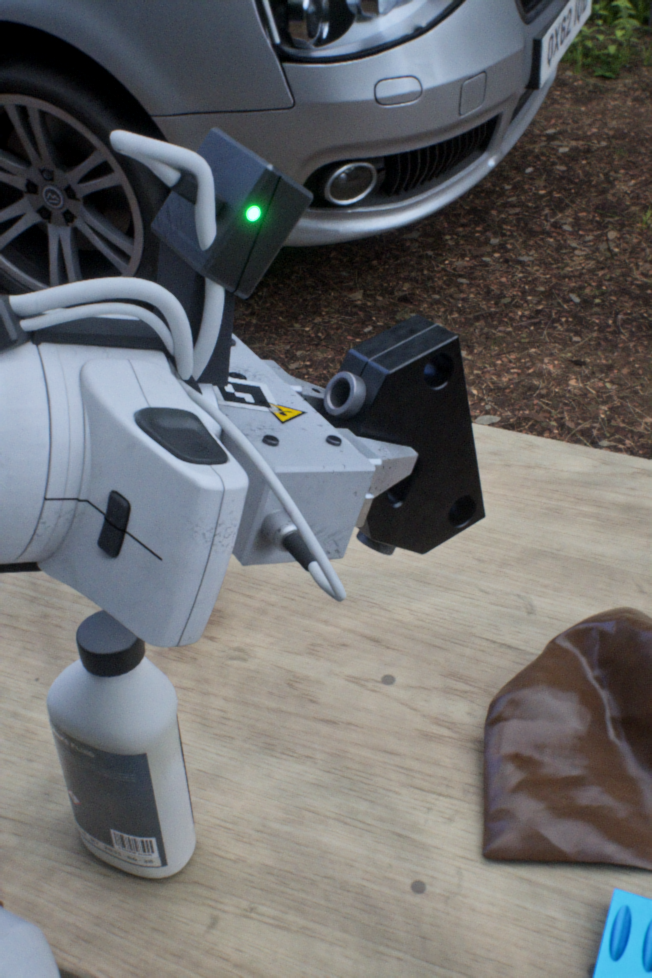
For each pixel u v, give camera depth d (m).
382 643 0.855
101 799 0.665
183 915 0.686
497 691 0.815
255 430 0.411
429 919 0.679
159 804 0.660
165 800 0.661
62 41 2.547
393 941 0.669
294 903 0.690
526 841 0.705
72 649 0.859
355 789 0.753
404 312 2.858
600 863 0.705
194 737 0.791
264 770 0.767
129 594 0.369
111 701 0.612
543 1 2.677
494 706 0.775
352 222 2.595
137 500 0.358
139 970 0.659
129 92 2.509
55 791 0.759
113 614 0.376
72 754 0.651
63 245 2.750
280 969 0.658
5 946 0.403
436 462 0.499
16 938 0.411
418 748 0.778
